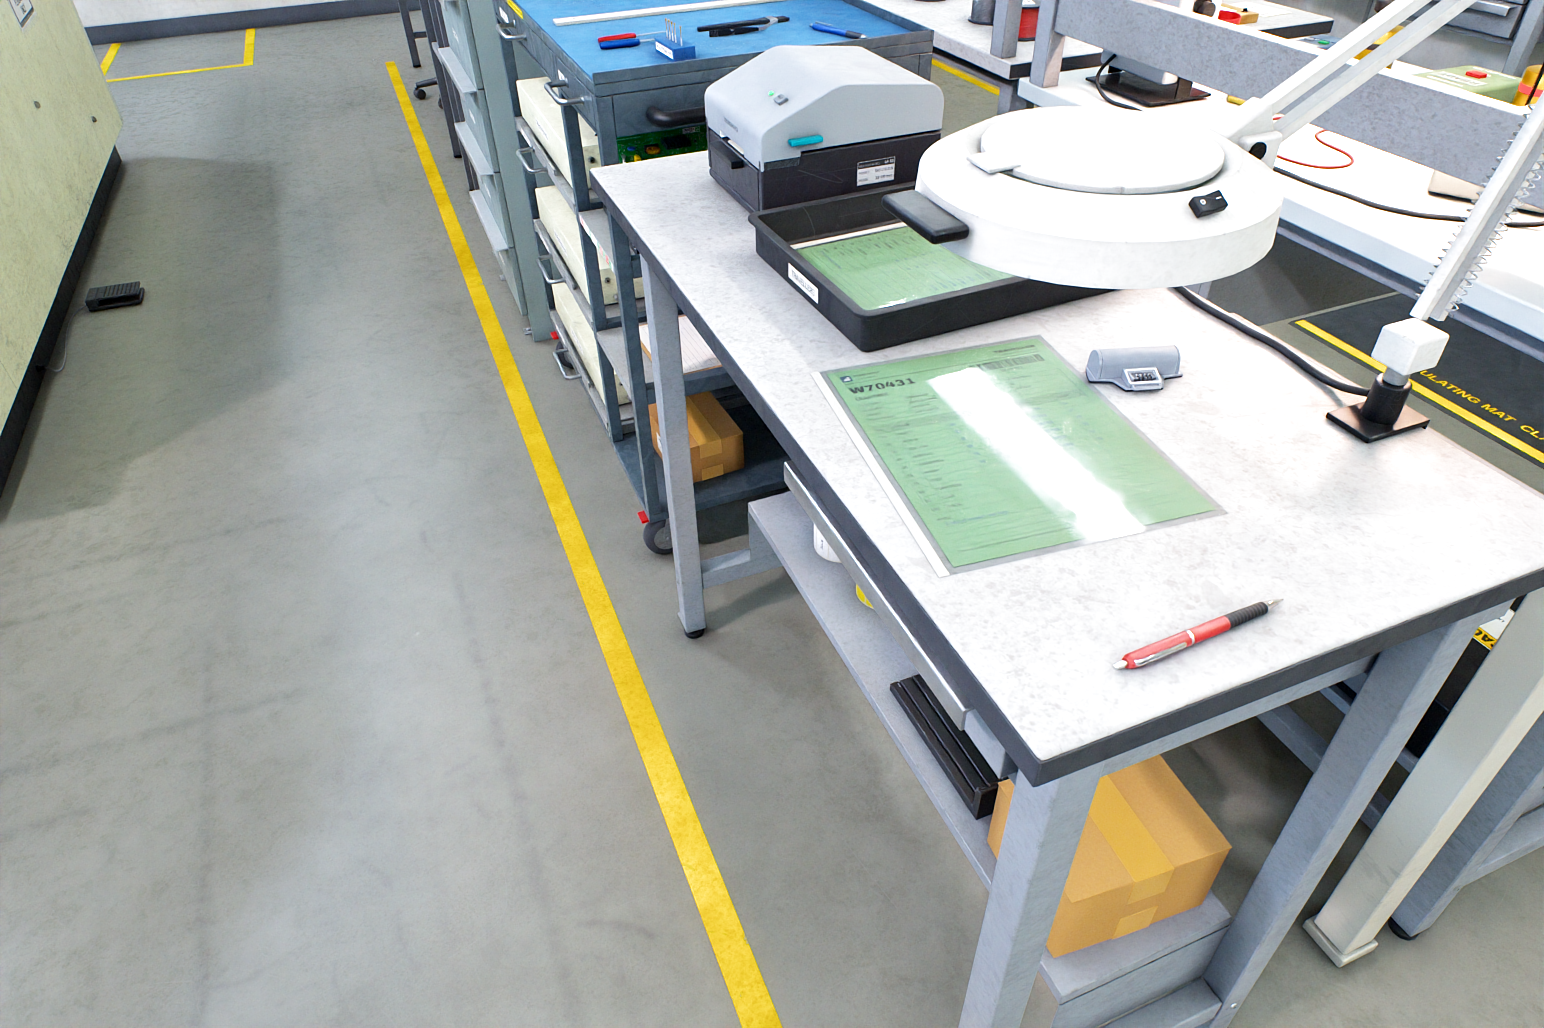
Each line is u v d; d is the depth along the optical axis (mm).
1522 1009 1302
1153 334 941
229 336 2880
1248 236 491
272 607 1968
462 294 3064
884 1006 1326
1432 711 1293
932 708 1338
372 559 2077
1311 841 958
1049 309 986
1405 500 734
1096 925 1049
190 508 2230
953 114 4385
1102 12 1428
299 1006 1342
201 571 2058
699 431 2003
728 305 1008
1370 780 889
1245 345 921
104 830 1568
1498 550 687
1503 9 2747
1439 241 1095
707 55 1527
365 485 2285
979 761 1261
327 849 1533
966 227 505
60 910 1460
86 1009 1344
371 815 1580
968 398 856
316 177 3928
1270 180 523
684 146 1677
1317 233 1182
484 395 2588
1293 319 2820
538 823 1562
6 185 2662
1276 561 683
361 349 2800
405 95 4816
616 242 1574
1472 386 2508
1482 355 2629
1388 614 641
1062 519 723
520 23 1874
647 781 1621
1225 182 498
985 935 836
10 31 3020
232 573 2051
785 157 1111
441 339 2836
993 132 561
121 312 3020
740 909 1440
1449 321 2781
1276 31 1891
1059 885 753
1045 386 869
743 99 1158
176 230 3528
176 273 3237
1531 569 673
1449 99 1001
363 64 5309
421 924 1432
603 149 1479
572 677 1804
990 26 1928
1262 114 564
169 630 1922
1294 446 791
